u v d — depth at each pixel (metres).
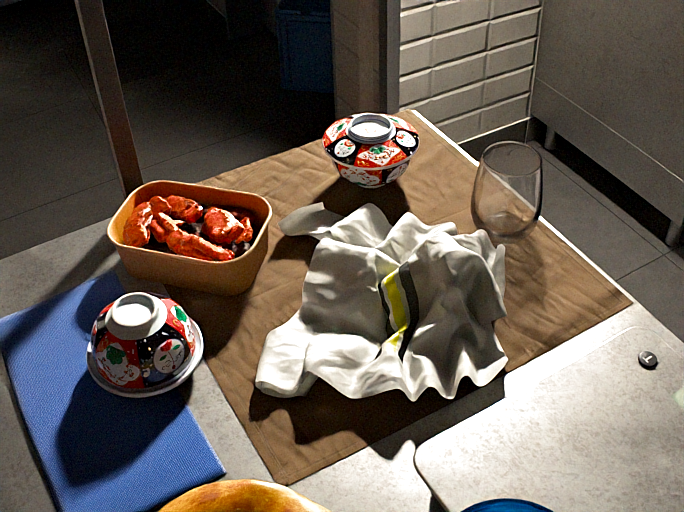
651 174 2.062
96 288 0.813
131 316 0.684
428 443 0.608
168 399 0.705
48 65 3.070
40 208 2.360
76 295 0.805
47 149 2.604
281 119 2.682
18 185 2.455
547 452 0.597
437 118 2.265
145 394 0.679
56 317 0.782
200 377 0.726
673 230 2.117
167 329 0.684
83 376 0.725
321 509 0.587
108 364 0.673
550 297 0.790
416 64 2.095
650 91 1.949
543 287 0.801
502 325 0.764
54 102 2.840
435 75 2.156
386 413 0.690
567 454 0.595
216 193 0.851
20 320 0.780
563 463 0.589
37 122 2.740
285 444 0.668
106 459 0.655
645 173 2.083
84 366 0.734
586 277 0.810
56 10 3.488
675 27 1.786
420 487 0.634
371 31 2.050
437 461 0.596
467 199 0.911
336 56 2.303
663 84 1.897
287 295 0.802
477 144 2.419
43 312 0.788
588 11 2.040
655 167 2.038
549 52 2.257
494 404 0.635
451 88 2.220
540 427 0.615
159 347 0.674
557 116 2.340
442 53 2.119
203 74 2.941
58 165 2.529
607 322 0.762
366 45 2.106
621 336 0.683
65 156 2.567
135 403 0.701
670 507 0.553
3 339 0.760
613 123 2.126
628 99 2.035
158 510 0.621
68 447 0.663
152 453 0.659
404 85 2.120
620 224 2.230
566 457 0.593
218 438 0.675
